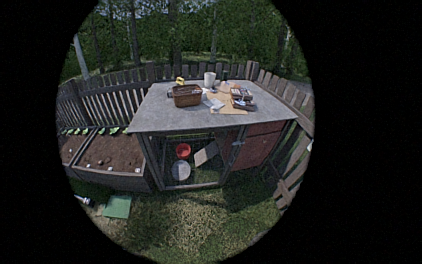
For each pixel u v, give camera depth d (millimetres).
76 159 991
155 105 832
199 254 683
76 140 1300
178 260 644
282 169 865
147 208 979
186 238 808
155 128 611
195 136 1968
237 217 917
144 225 864
